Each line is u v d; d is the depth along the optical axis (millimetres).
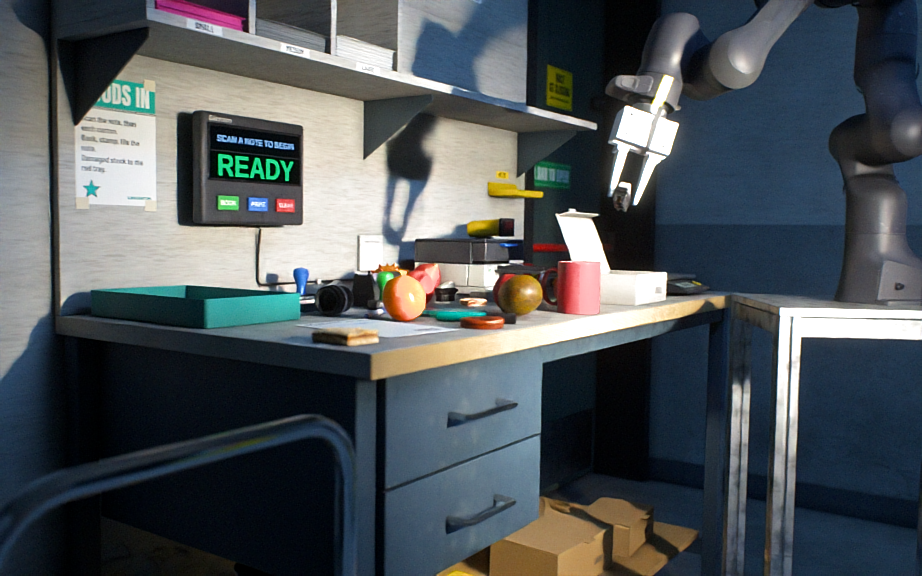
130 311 1379
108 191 1504
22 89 1393
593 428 3762
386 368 1072
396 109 1988
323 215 1951
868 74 1690
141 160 1555
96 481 678
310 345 1113
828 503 3276
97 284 1495
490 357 1307
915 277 1682
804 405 3319
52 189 1443
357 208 2045
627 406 3676
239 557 1281
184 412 1342
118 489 1453
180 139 1623
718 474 2321
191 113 1640
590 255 1992
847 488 3242
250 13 1436
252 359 1172
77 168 1454
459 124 2377
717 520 2332
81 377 1444
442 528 1223
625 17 3605
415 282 1421
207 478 1316
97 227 1490
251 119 1676
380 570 1124
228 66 1635
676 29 1553
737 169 3427
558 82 3346
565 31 3374
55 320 1453
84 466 681
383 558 1120
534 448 1435
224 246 1721
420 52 2217
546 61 3261
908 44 1666
